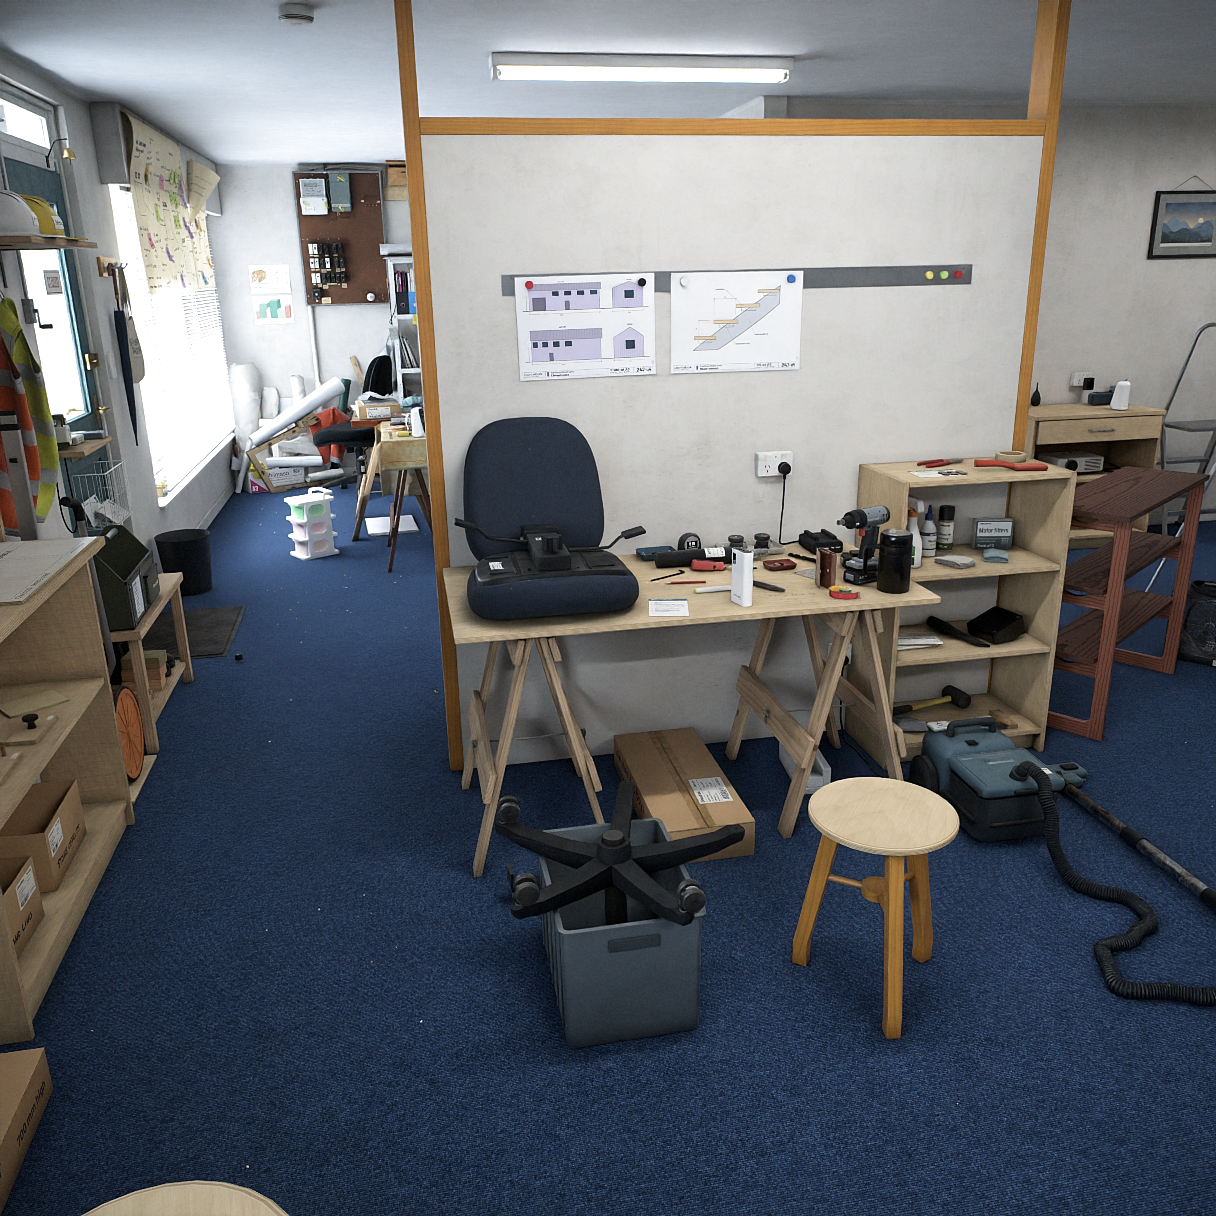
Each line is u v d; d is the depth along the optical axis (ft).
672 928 7.058
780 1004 7.619
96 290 15.684
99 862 9.389
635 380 10.406
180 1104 6.816
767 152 9.989
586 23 11.667
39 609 9.533
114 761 10.097
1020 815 9.494
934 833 7.064
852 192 10.261
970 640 11.169
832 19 11.730
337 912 8.834
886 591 9.342
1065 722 11.901
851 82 15.825
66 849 9.040
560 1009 7.520
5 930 7.131
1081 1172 6.163
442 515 10.427
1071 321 19.420
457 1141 6.479
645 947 7.049
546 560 8.915
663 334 10.322
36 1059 6.760
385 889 9.149
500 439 9.949
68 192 15.082
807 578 9.844
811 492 11.137
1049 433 18.403
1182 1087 6.777
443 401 10.105
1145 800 10.372
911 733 11.297
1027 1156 6.281
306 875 9.389
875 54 13.745
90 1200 6.119
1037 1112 6.604
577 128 9.585
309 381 27.095
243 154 23.402
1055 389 19.776
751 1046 7.215
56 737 8.550
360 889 9.157
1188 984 7.736
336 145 22.143
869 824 7.195
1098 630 12.263
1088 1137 6.407
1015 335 11.047
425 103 16.921
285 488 26.175
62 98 14.755
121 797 10.219
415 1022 7.516
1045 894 8.871
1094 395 19.448
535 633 8.565
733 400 10.664
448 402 10.117
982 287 10.816
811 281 10.439
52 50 12.446
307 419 26.143
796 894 8.947
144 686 11.614
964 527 11.620
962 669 12.178
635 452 10.629
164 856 9.748
